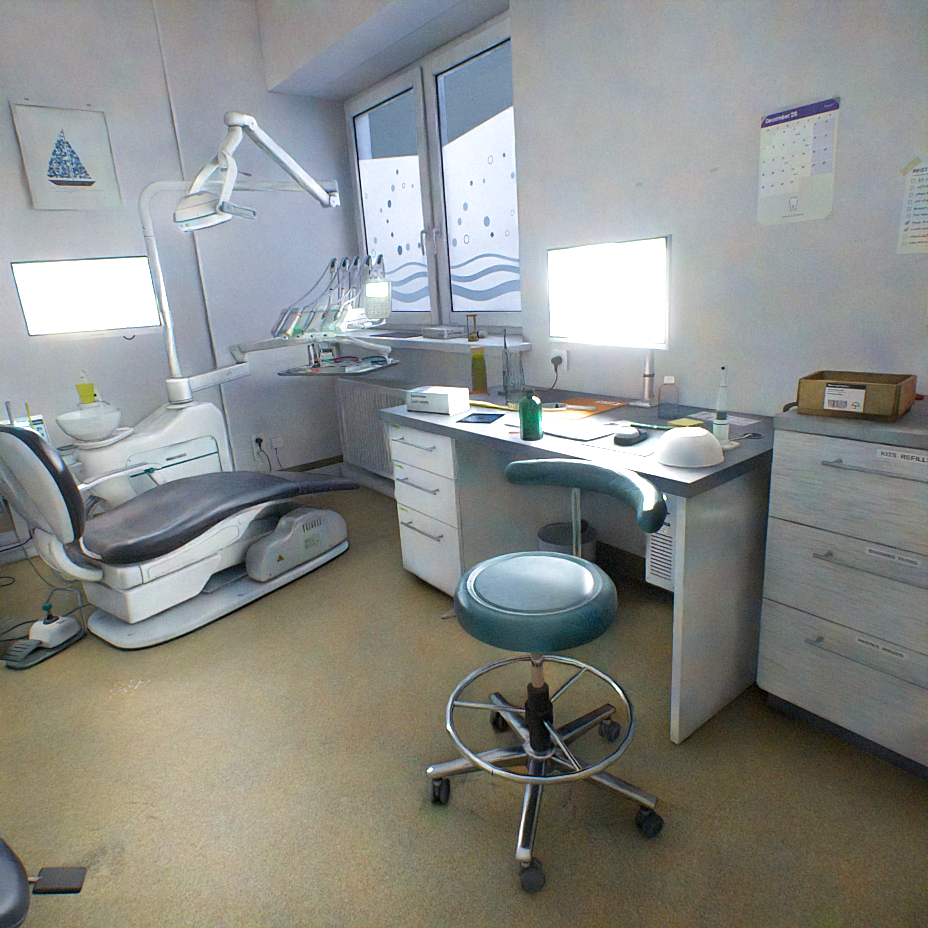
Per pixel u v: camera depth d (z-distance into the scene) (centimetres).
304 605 254.5
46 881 90.0
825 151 169.2
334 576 278.3
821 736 166.7
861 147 162.7
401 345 334.1
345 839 145.5
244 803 157.8
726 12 181.4
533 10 234.7
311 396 414.1
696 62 191.3
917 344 162.6
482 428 207.3
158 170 337.0
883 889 125.7
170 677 212.4
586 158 230.6
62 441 332.2
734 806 147.2
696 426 190.7
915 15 148.4
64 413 330.5
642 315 189.0
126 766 173.1
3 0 287.0
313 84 355.7
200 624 241.6
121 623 242.1
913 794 147.1
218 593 261.0
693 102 194.8
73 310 253.8
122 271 255.7
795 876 129.6
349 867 138.4
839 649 152.9
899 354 166.2
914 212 156.8
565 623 123.7
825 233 173.8
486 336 307.9
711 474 147.6
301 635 232.6
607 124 220.5
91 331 257.6
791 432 150.4
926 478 127.4
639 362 232.1
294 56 329.9
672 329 218.2
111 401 342.9
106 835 151.1
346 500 376.0
